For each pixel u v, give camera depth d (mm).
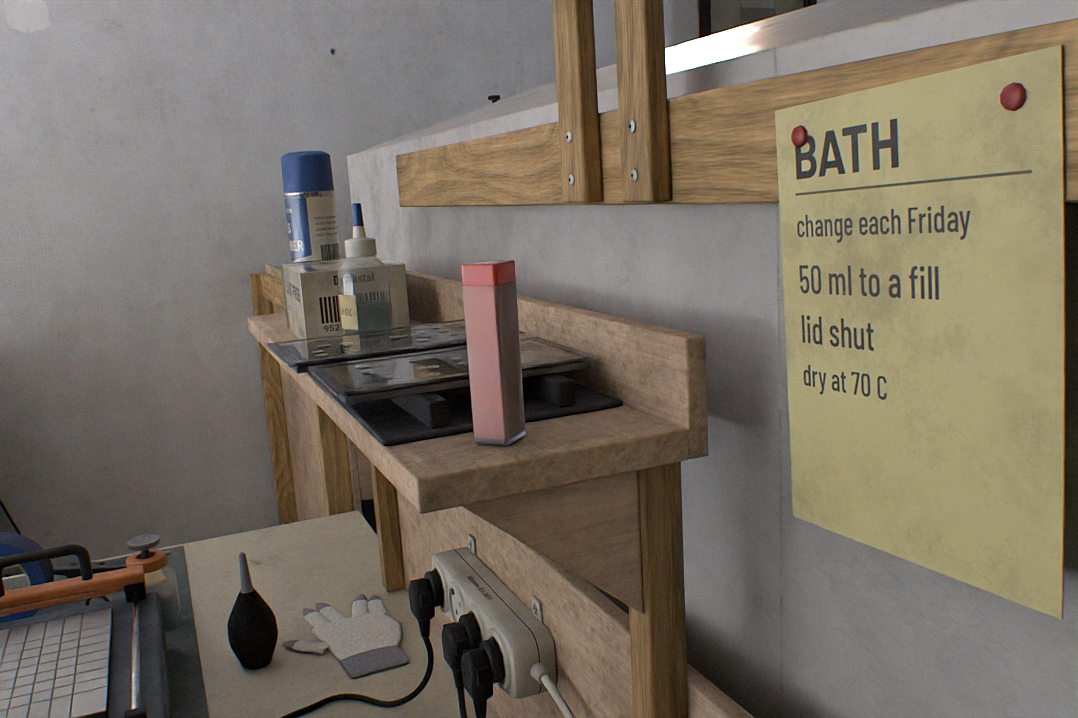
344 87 2353
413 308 985
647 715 536
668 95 578
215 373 2331
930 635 430
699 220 565
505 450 479
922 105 350
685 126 505
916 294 366
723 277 549
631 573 515
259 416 2392
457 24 2447
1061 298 306
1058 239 305
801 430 444
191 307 2284
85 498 2249
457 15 2443
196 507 2361
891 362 383
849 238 397
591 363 600
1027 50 307
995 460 340
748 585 567
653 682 528
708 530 602
